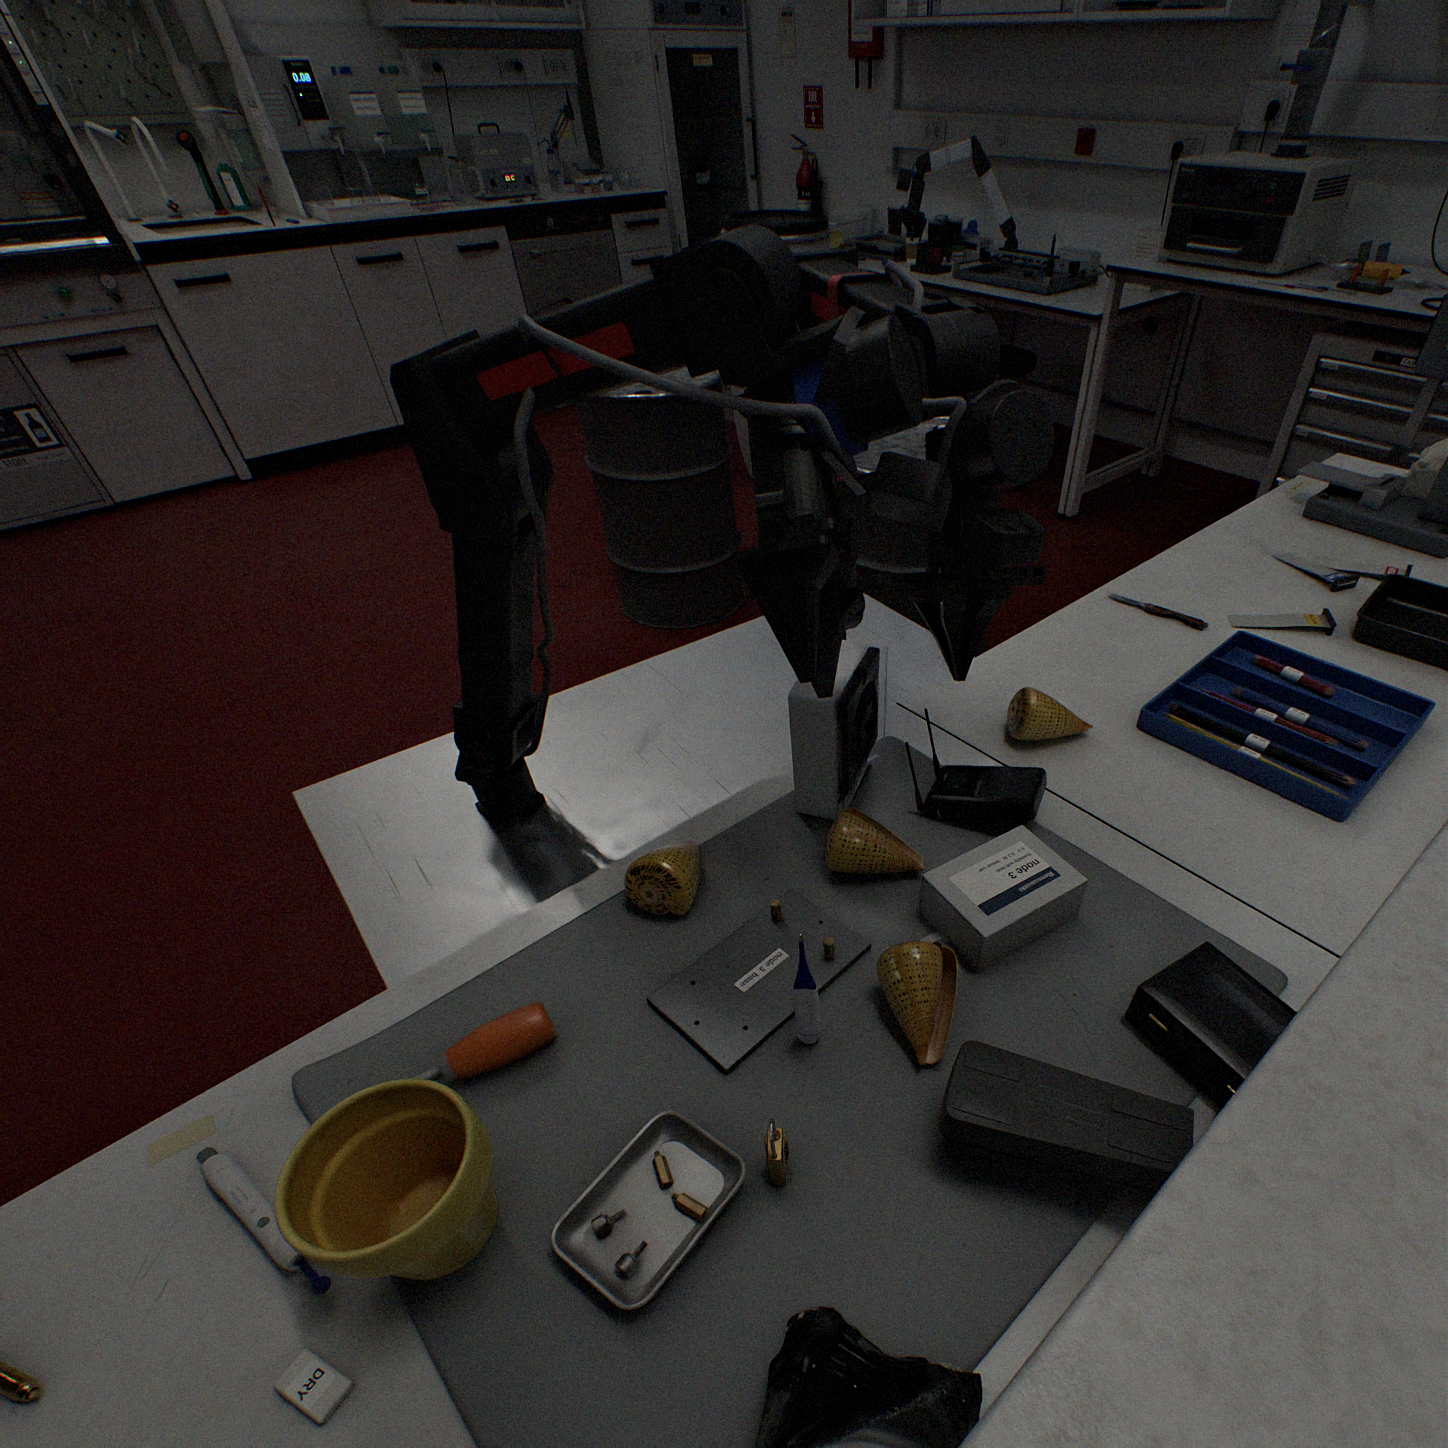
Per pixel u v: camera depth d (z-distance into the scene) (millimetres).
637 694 1037
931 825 761
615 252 4293
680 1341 455
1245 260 2631
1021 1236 496
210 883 1943
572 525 3422
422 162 4099
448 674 2600
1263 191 2521
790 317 499
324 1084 563
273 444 3720
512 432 608
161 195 3488
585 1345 453
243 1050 1618
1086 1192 515
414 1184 505
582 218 4104
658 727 987
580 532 3373
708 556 2672
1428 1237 166
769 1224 501
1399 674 950
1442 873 240
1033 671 954
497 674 714
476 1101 559
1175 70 3002
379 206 3545
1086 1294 159
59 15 3138
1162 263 2814
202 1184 520
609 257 4286
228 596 2970
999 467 589
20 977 1744
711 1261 485
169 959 1780
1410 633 953
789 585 501
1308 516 1265
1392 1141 181
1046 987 628
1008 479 596
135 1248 492
